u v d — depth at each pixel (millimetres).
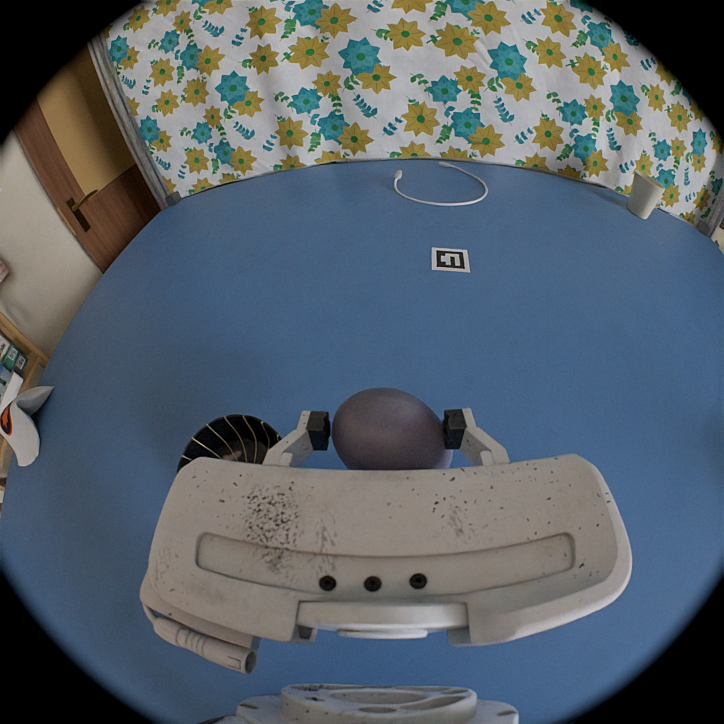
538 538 75
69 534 184
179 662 118
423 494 99
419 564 78
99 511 207
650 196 341
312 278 357
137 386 300
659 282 290
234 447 230
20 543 154
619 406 209
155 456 244
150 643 125
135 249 561
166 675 104
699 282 280
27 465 242
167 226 588
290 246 408
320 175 574
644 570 116
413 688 57
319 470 113
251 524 90
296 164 624
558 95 344
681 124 204
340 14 276
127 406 285
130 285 453
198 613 58
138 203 979
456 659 122
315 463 228
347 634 61
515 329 276
